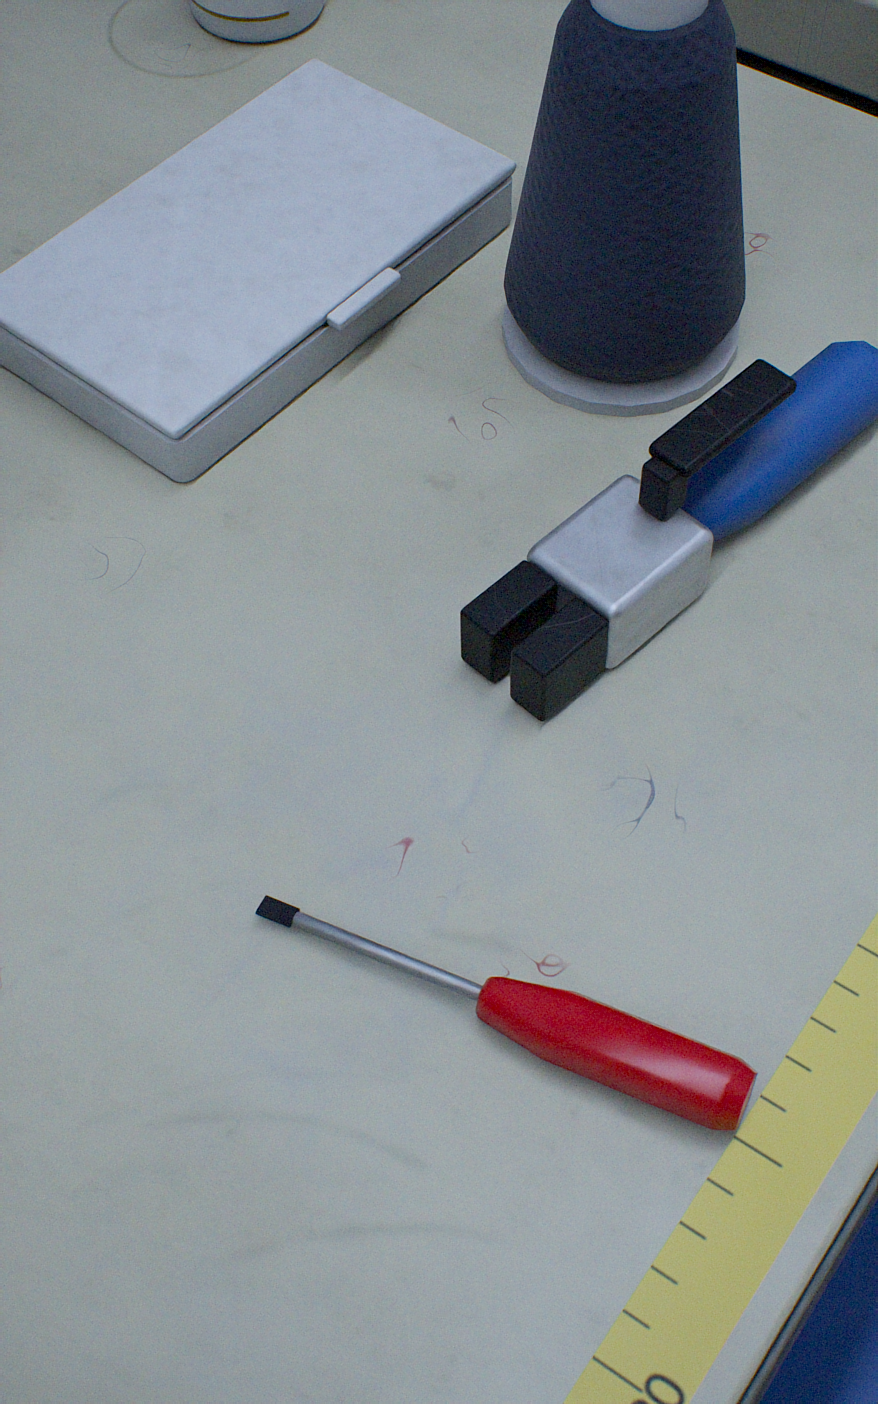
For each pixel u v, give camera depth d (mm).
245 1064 353
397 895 375
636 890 375
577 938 368
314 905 374
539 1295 326
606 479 442
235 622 418
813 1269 329
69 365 441
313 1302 326
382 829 384
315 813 387
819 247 491
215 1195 338
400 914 372
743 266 446
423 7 559
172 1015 360
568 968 364
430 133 490
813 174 509
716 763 393
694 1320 323
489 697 404
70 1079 352
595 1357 319
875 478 441
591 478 443
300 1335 322
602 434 451
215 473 446
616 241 417
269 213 471
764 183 507
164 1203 337
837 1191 336
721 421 400
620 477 414
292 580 425
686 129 398
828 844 380
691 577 407
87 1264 331
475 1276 328
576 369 449
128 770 394
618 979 363
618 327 433
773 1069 351
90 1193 338
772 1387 597
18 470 447
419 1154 342
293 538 433
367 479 444
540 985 351
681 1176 339
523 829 384
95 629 417
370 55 545
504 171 481
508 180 485
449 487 442
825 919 370
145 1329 324
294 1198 337
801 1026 356
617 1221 334
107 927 372
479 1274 328
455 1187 338
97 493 442
